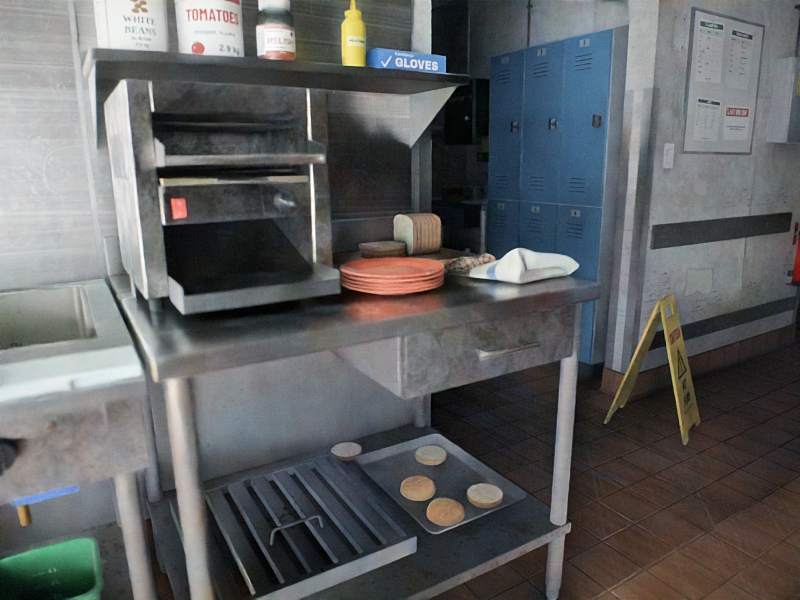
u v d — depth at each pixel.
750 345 3.418
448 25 4.445
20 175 1.372
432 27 4.625
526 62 3.167
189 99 1.034
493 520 1.504
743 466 2.218
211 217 1.097
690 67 2.597
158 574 1.658
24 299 1.336
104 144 1.454
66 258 1.461
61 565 1.202
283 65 1.354
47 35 1.342
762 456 2.289
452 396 2.934
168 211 1.054
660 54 2.496
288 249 1.298
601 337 3.072
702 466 2.224
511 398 2.902
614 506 1.976
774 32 2.935
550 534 1.453
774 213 3.264
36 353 0.888
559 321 1.295
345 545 1.380
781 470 2.177
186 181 1.060
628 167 2.677
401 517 1.522
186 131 1.311
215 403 1.749
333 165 1.796
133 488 1.004
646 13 2.485
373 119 1.835
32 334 1.359
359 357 1.262
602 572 1.655
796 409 2.713
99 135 1.444
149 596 1.058
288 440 1.907
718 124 2.801
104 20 1.248
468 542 1.417
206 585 0.982
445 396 2.935
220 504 1.511
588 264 2.984
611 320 2.882
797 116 3.014
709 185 2.882
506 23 3.900
